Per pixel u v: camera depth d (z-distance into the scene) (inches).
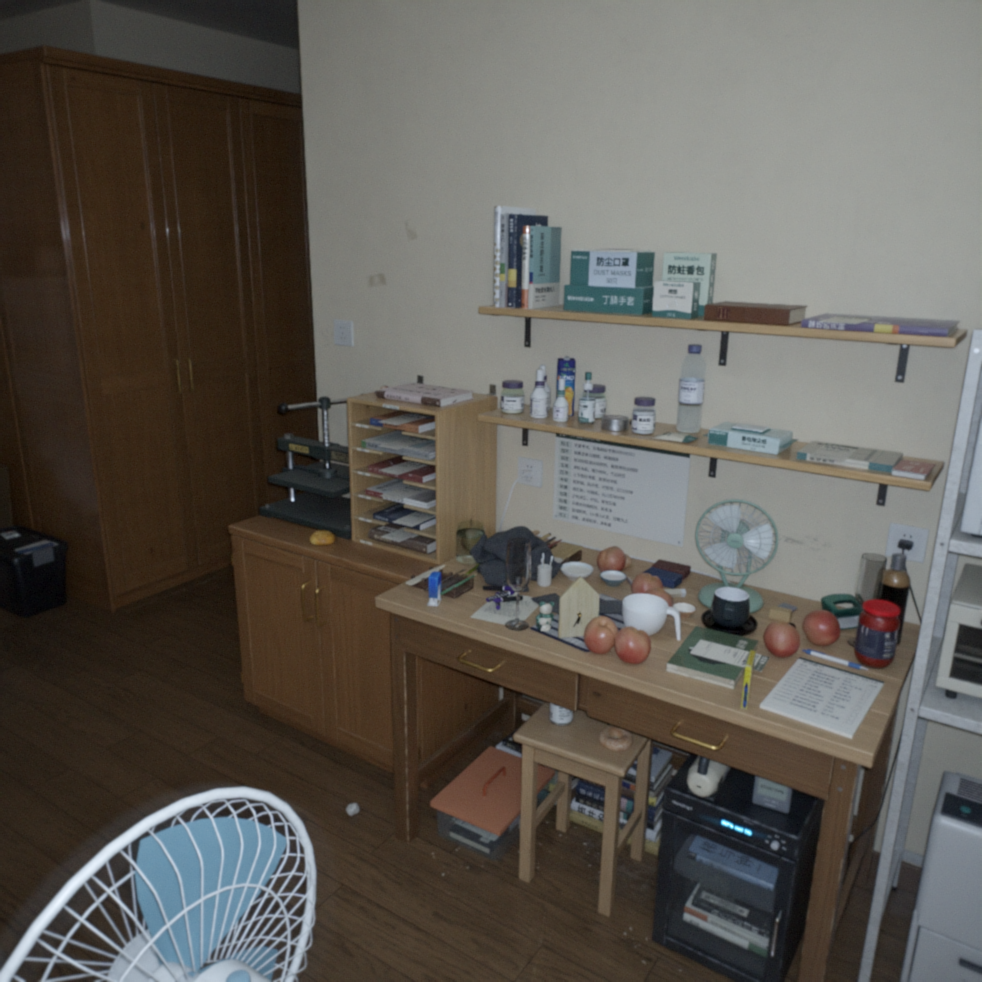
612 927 82.24
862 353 77.88
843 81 73.57
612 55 84.39
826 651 75.00
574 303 85.94
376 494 100.48
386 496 98.44
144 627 143.42
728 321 76.94
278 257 165.17
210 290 153.41
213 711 118.52
